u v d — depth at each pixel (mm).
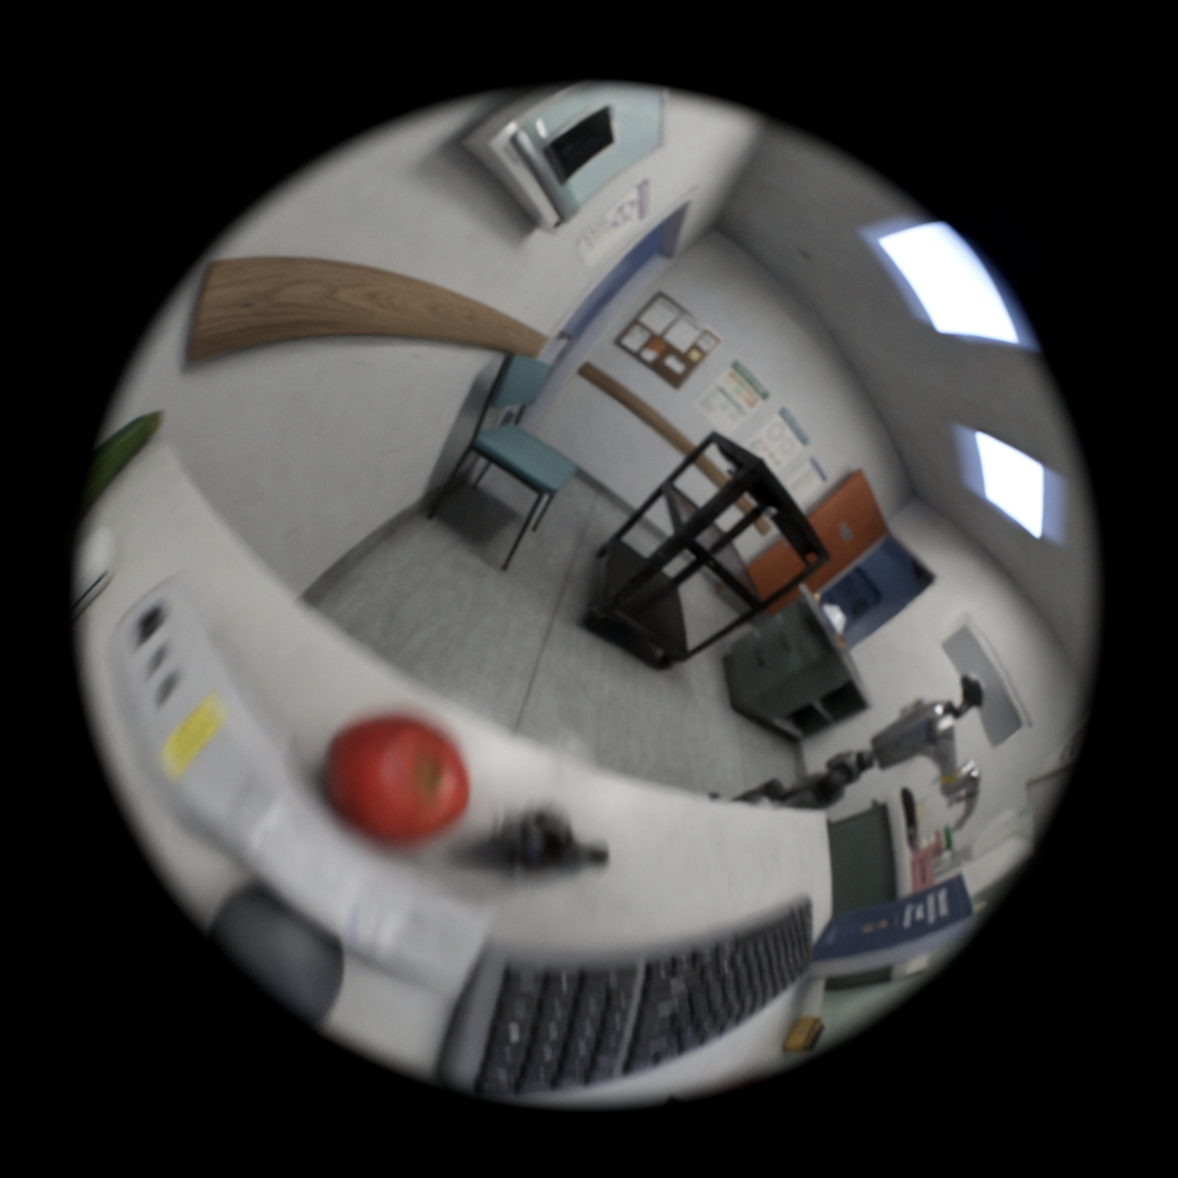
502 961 58
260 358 130
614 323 1583
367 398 436
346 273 136
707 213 612
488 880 97
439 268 282
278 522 381
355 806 58
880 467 1807
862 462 1857
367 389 415
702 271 1206
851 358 1244
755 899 156
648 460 2387
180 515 58
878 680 1640
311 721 94
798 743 2040
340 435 434
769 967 77
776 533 2575
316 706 100
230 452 177
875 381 1197
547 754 169
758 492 1406
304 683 101
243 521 275
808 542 932
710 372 1791
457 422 954
